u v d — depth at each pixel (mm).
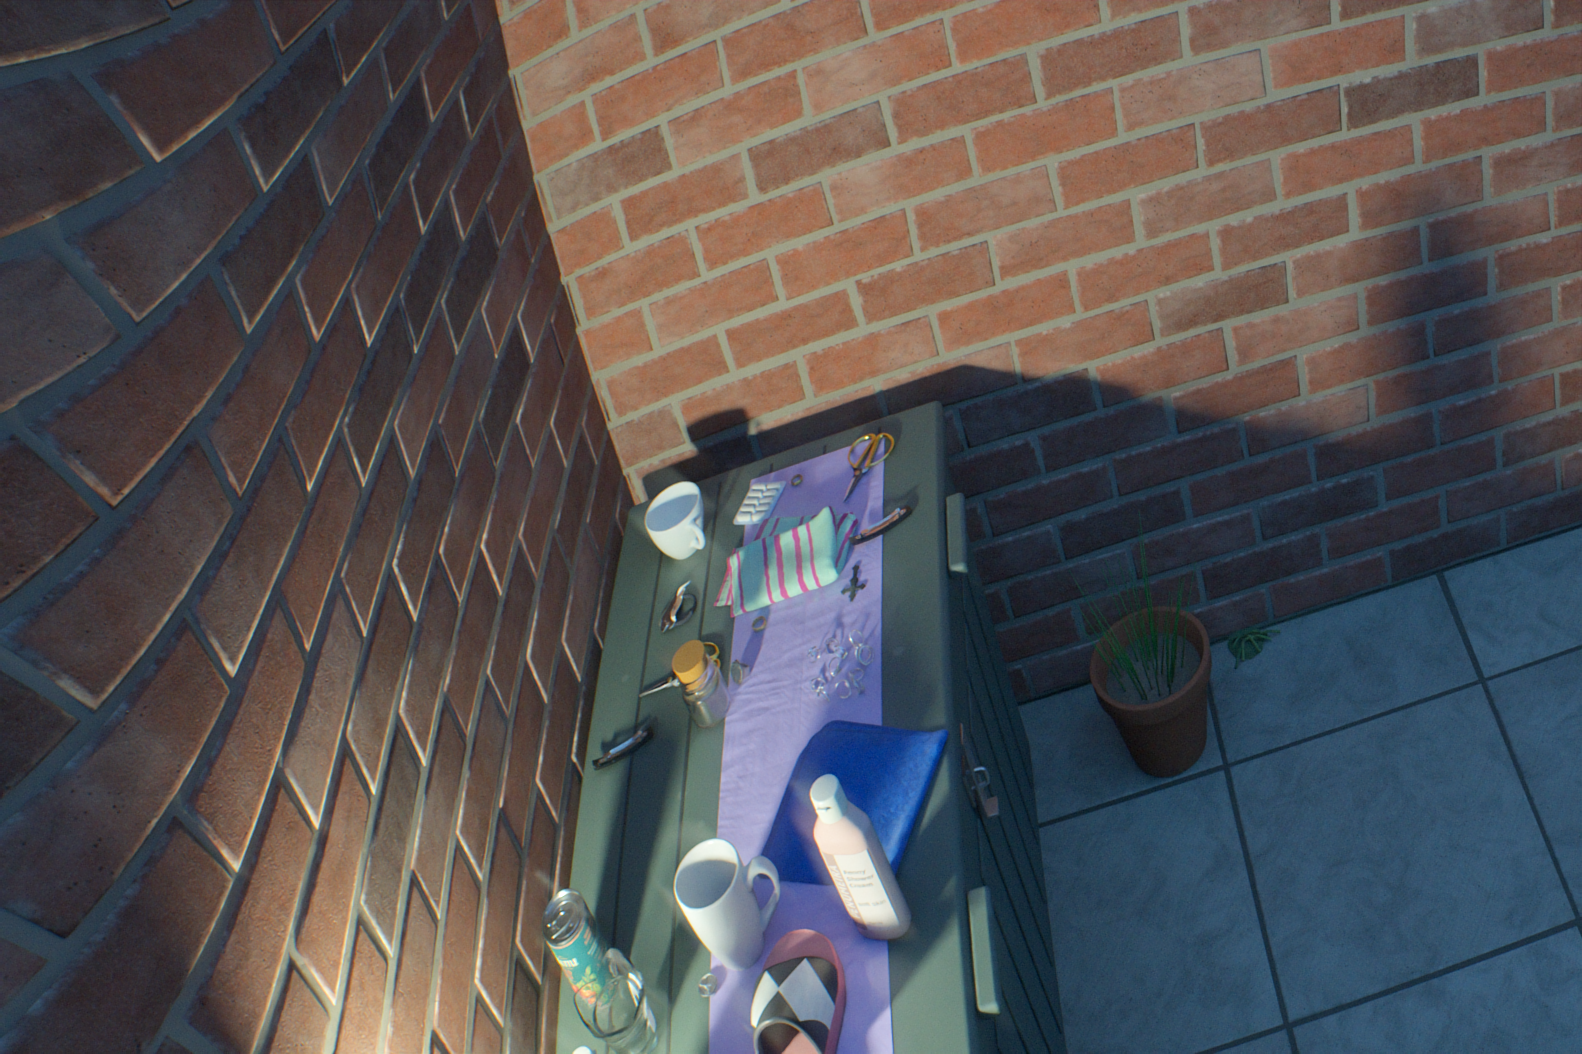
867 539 1806
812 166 1882
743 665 1657
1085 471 2296
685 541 1791
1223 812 2296
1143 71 2002
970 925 1403
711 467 2044
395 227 1196
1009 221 2040
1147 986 2074
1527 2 2149
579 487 1774
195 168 794
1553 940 2098
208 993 686
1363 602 2609
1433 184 2254
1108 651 2329
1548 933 2108
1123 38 1964
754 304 1947
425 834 1102
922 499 1871
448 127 1370
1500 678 2461
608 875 1437
